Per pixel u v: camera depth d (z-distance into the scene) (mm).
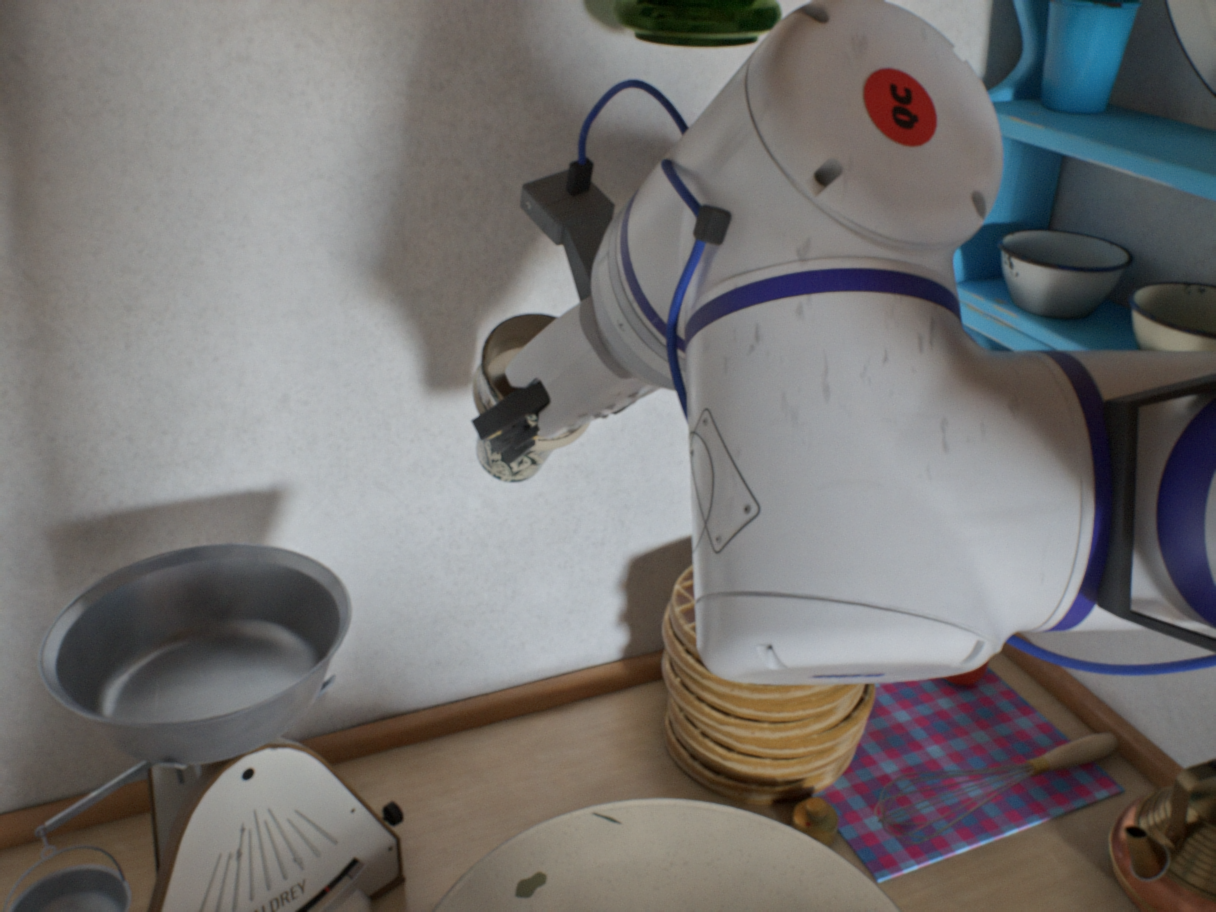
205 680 726
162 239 745
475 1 756
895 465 343
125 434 794
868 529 336
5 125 677
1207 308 836
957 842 906
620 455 976
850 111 364
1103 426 350
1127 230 928
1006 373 364
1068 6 833
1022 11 894
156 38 689
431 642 985
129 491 814
